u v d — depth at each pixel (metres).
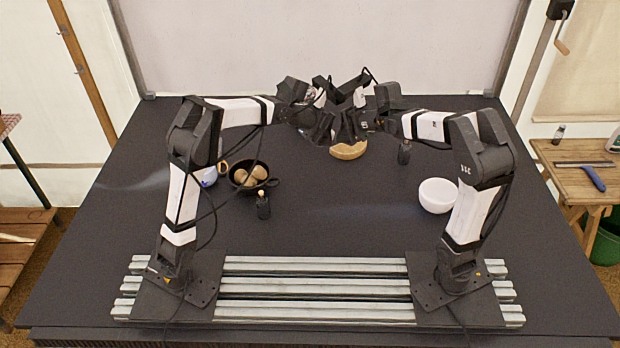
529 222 1.211
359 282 1.036
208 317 0.972
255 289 1.029
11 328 1.931
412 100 1.680
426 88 1.696
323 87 1.137
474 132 0.754
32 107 2.034
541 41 1.751
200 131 0.839
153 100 1.731
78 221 1.259
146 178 1.389
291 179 1.366
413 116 0.913
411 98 1.690
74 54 1.805
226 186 1.351
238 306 0.999
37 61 1.866
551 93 1.914
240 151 1.477
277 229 1.216
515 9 1.479
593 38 1.738
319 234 1.199
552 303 1.025
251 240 1.189
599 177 1.746
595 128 2.066
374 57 1.620
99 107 1.988
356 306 0.989
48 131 2.132
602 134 2.090
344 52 1.613
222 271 1.067
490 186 0.770
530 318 0.999
